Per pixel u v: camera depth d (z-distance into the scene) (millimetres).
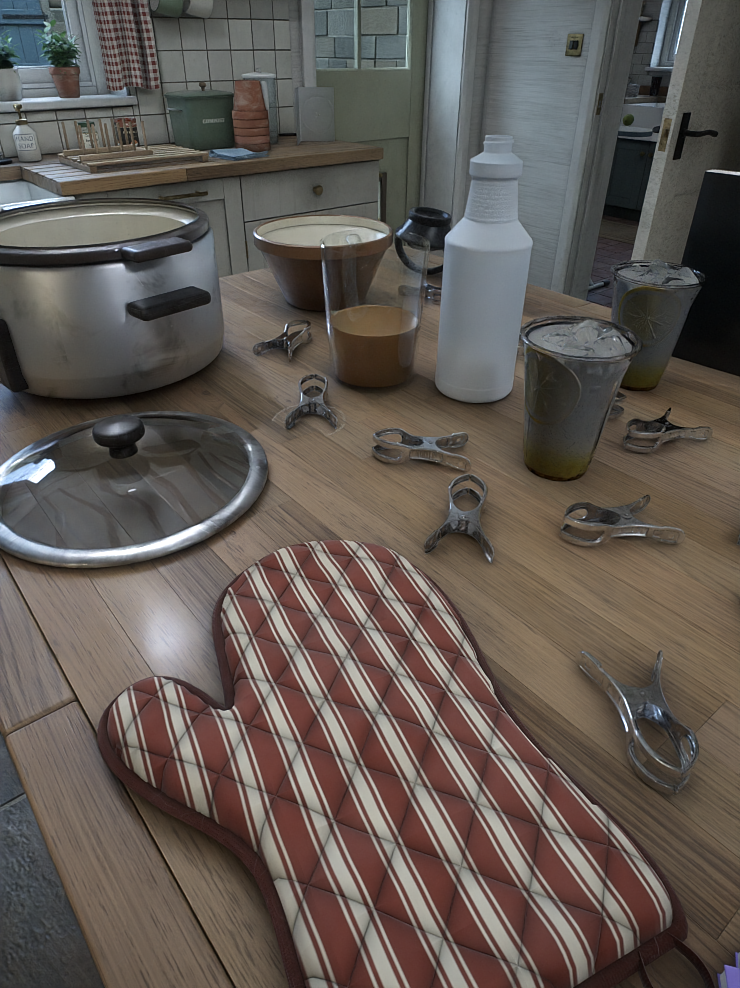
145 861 308
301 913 269
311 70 2780
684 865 307
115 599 455
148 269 631
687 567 485
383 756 323
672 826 323
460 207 3671
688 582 471
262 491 565
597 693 390
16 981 1029
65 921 1103
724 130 2143
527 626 435
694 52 1858
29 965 1048
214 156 2255
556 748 360
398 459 598
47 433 648
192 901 294
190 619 439
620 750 358
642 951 265
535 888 275
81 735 365
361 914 265
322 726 336
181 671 403
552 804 305
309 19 2677
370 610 412
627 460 610
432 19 3299
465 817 299
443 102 3442
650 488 572
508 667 407
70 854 310
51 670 403
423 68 3434
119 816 326
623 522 504
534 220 3487
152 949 278
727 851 312
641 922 266
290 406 698
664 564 488
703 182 712
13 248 601
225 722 338
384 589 427
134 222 797
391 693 353
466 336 661
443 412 688
